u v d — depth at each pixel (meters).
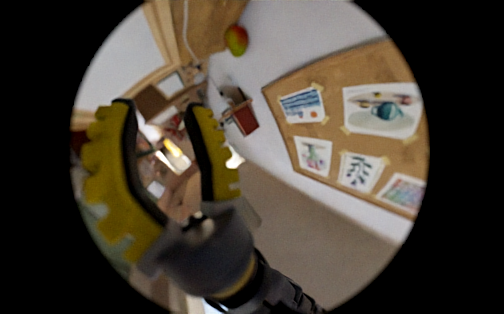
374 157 0.161
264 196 1.503
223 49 0.316
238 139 1.447
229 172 0.054
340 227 0.565
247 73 0.402
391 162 0.109
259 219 1.141
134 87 0.161
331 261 0.365
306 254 0.552
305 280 0.336
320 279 0.281
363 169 0.213
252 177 2.072
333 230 0.590
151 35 0.070
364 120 0.150
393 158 0.101
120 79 0.094
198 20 0.112
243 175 2.301
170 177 3.794
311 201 1.011
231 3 0.092
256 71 0.355
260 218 1.129
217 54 0.423
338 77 0.148
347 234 0.466
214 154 0.053
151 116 0.575
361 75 0.098
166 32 0.091
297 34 0.139
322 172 0.431
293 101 0.324
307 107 0.293
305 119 0.336
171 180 3.837
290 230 0.862
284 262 0.580
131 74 0.115
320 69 0.171
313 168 0.479
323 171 0.421
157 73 0.199
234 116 0.551
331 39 0.096
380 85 0.073
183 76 0.485
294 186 0.913
